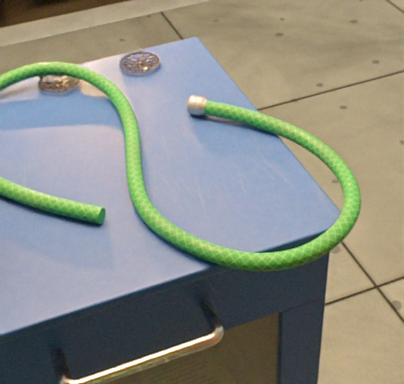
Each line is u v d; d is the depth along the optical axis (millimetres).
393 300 1855
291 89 2629
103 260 632
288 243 639
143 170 725
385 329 1785
